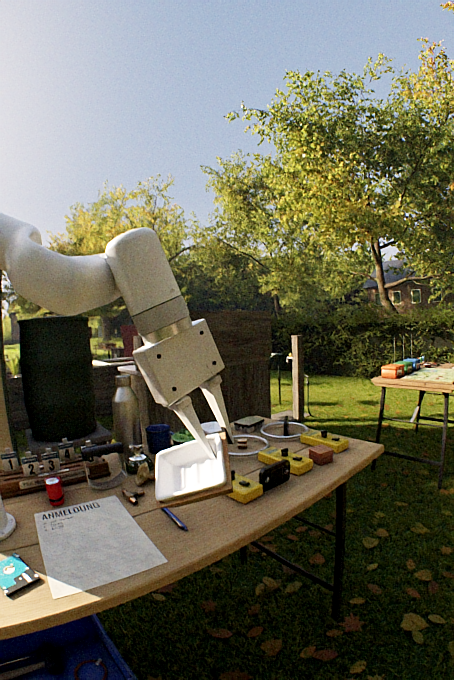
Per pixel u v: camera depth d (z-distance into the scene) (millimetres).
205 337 444
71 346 1990
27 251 331
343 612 964
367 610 937
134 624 936
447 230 17225
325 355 7037
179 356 414
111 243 366
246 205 29676
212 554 500
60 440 1960
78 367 2034
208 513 637
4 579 359
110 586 400
